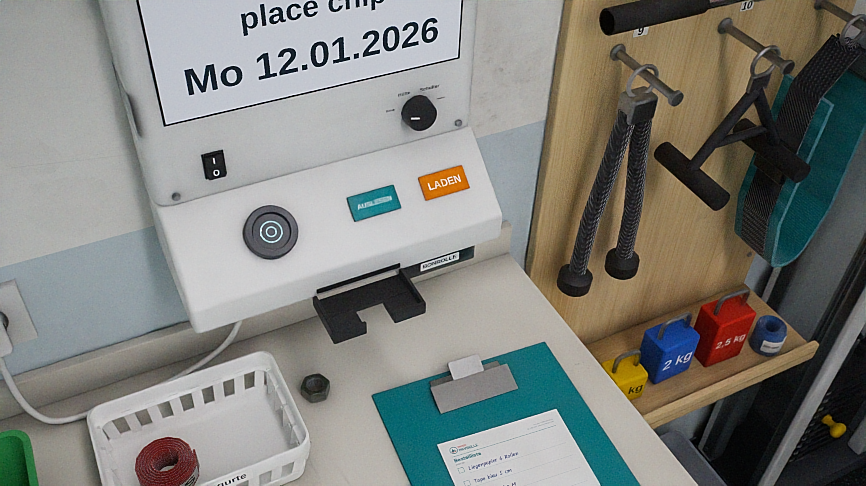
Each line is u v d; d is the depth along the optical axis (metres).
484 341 1.055
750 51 1.136
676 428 1.888
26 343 0.915
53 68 0.741
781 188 1.222
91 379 0.967
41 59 0.731
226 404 0.960
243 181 0.818
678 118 1.155
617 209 1.224
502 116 1.029
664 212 1.284
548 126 1.064
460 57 0.844
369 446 0.936
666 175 1.226
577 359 1.039
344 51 0.776
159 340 0.977
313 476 0.906
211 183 0.802
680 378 1.380
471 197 0.896
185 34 0.695
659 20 0.933
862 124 1.184
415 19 0.790
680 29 1.046
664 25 1.028
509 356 1.035
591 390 1.004
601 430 0.959
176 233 0.794
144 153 0.756
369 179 0.864
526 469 0.917
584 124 1.075
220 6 0.694
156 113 0.730
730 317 1.339
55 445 0.923
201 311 0.791
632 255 1.201
